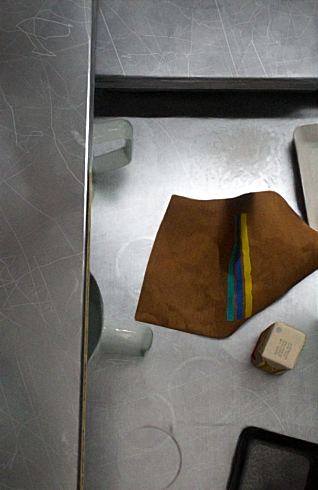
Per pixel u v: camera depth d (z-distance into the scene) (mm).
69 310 455
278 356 860
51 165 471
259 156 1012
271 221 927
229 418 952
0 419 444
